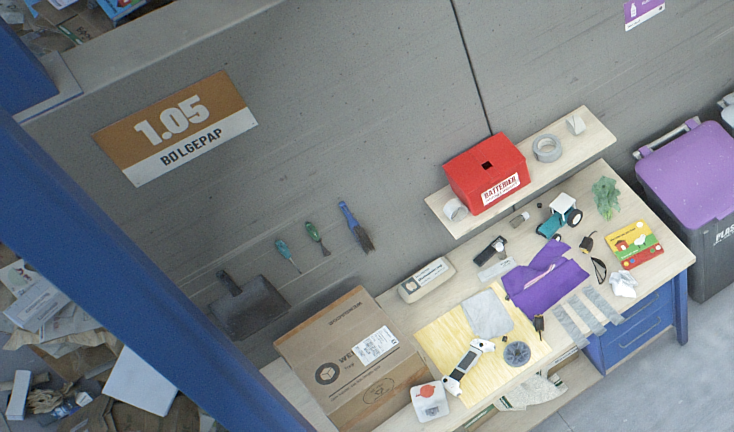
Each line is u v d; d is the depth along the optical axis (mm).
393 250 3824
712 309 4937
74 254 1775
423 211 3781
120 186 2774
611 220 4184
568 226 4163
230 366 2288
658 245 4095
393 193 3589
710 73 4499
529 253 4085
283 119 3003
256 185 3115
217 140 2884
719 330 4873
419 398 3532
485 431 4349
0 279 4232
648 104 4329
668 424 4596
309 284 3626
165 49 2598
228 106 2827
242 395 2395
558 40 3616
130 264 1878
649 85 4229
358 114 3199
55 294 4216
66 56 2578
